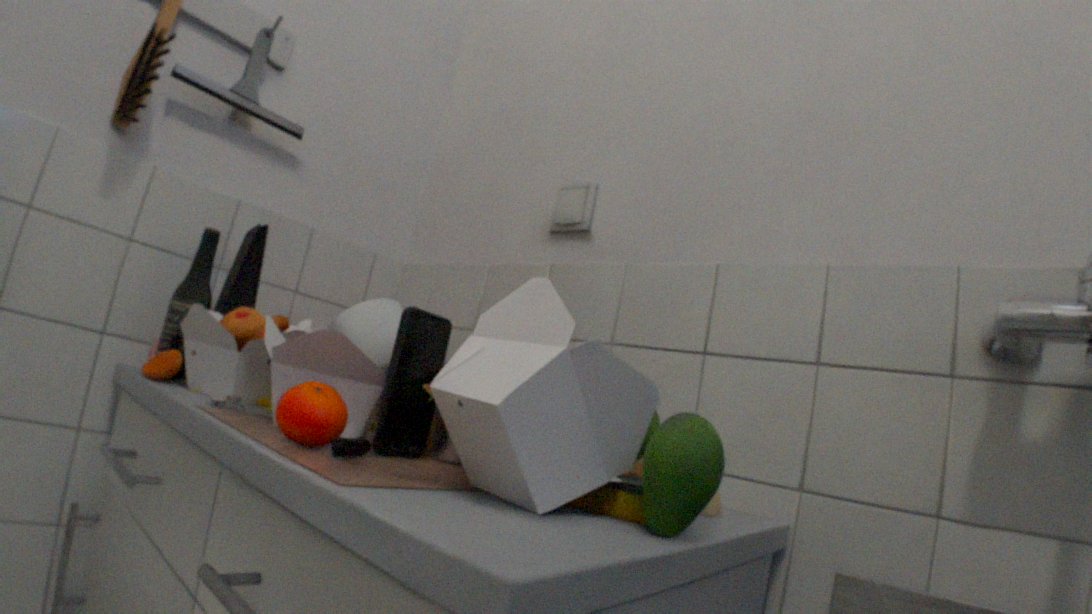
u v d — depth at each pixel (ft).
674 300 2.670
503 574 0.849
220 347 2.265
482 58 4.244
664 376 2.598
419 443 1.898
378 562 1.014
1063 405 1.632
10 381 2.278
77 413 2.514
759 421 2.276
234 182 3.139
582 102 3.439
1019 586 1.572
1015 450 1.691
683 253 2.733
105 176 2.581
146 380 2.212
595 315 2.930
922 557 1.779
